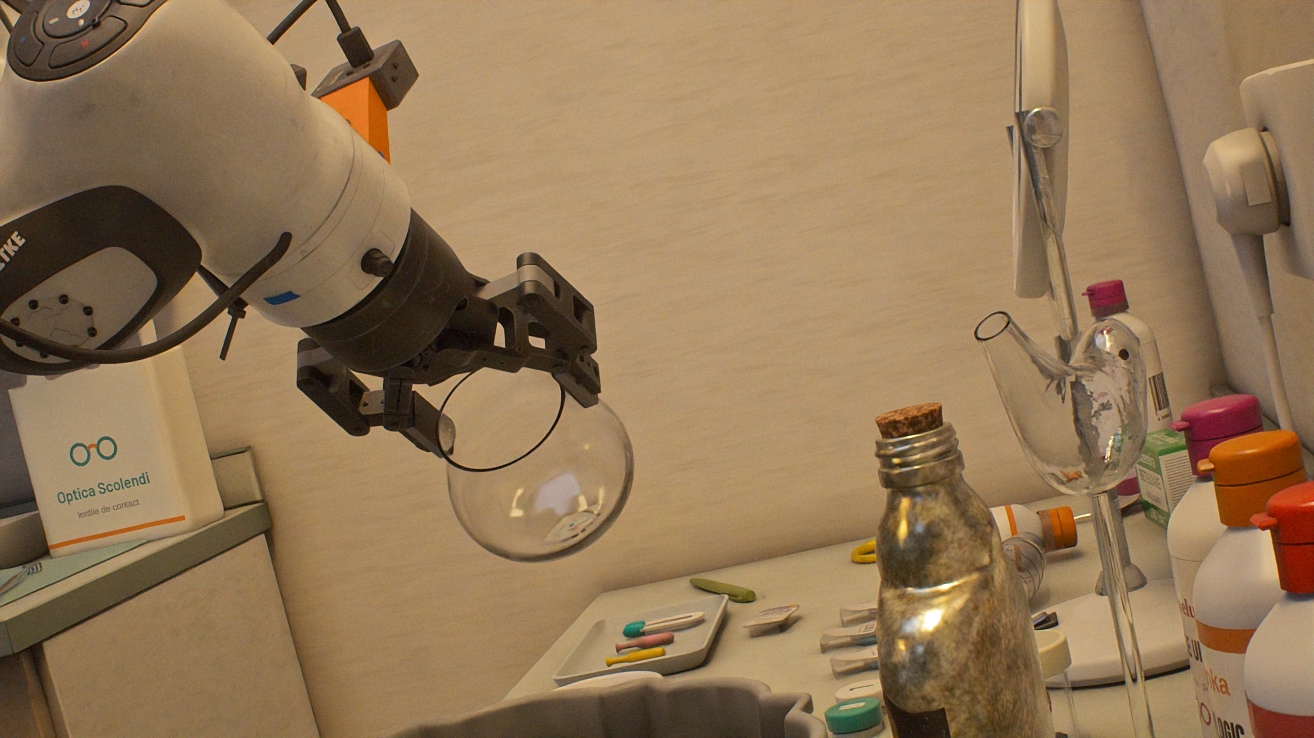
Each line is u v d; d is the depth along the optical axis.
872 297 1.457
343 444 1.551
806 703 0.631
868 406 1.468
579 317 0.859
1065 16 1.405
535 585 1.534
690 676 1.139
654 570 1.514
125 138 0.659
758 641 1.192
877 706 0.912
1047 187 0.833
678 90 1.467
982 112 1.425
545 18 1.480
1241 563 0.514
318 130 0.725
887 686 0.546
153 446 1.420
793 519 1.489
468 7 1.490
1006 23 1.414
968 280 1.442
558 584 1.531
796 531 1.489
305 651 1.579
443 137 1.506
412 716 1.568
